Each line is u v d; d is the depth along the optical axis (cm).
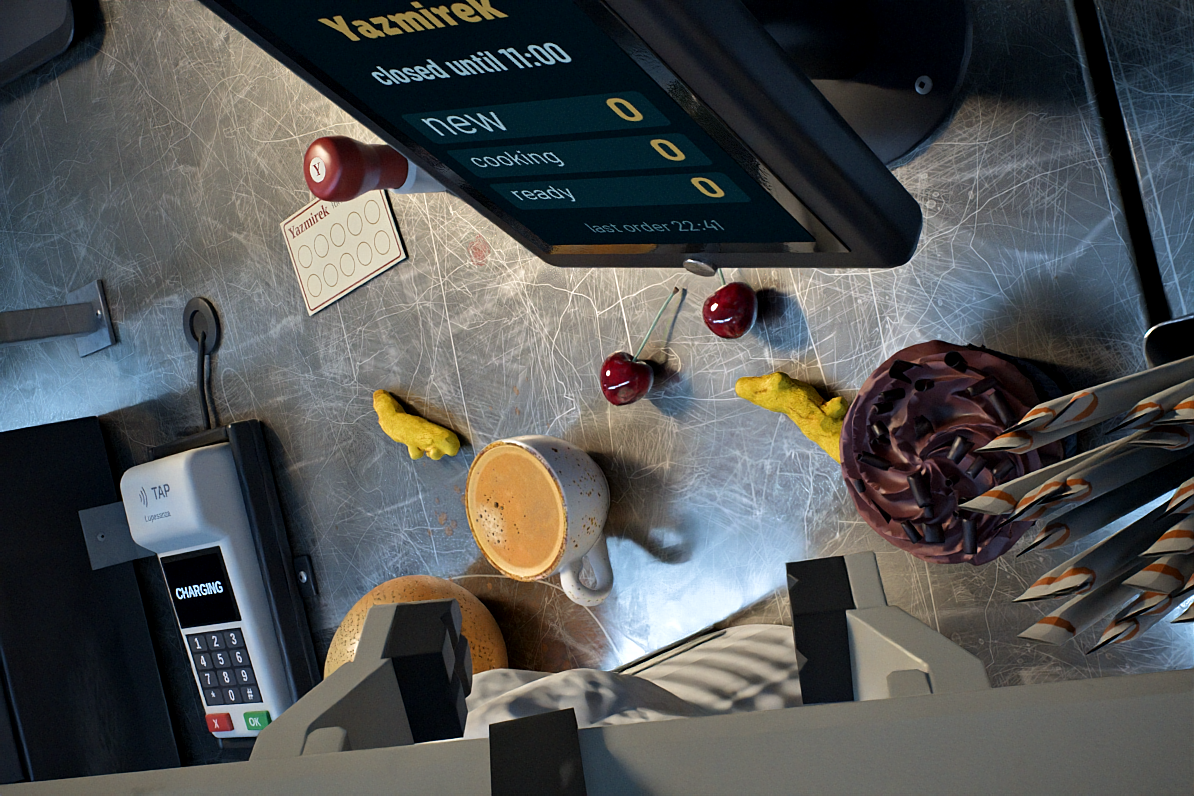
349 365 79.2
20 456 92.6
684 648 60.7
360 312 77.9
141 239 91.0
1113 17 49.0
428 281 73.9
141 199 90.3
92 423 96.5
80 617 93.5
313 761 19.6
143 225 90.6
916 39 53.3
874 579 22.6
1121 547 32.6
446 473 75.3
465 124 44.2
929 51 53.1
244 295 84.7
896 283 56.1
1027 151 51.7
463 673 24.3
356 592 82.0
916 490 49.1
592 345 67.1
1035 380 49.6
